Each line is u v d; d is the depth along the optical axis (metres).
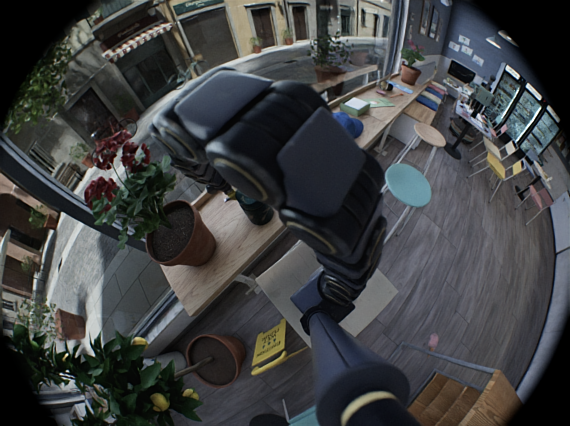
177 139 0.080
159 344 1.067
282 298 0.600
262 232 0.513
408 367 0.931
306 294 0.424
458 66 1.589
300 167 0.071
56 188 0.199
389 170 0.835
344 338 0.122
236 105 0.066
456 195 1.458
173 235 0.394
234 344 1.074
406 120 1.574
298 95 0.069
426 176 1.617
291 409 0.945
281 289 0.614
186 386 1.083
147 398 0.202
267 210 0.473
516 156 1.499
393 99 0.755
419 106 1.569
